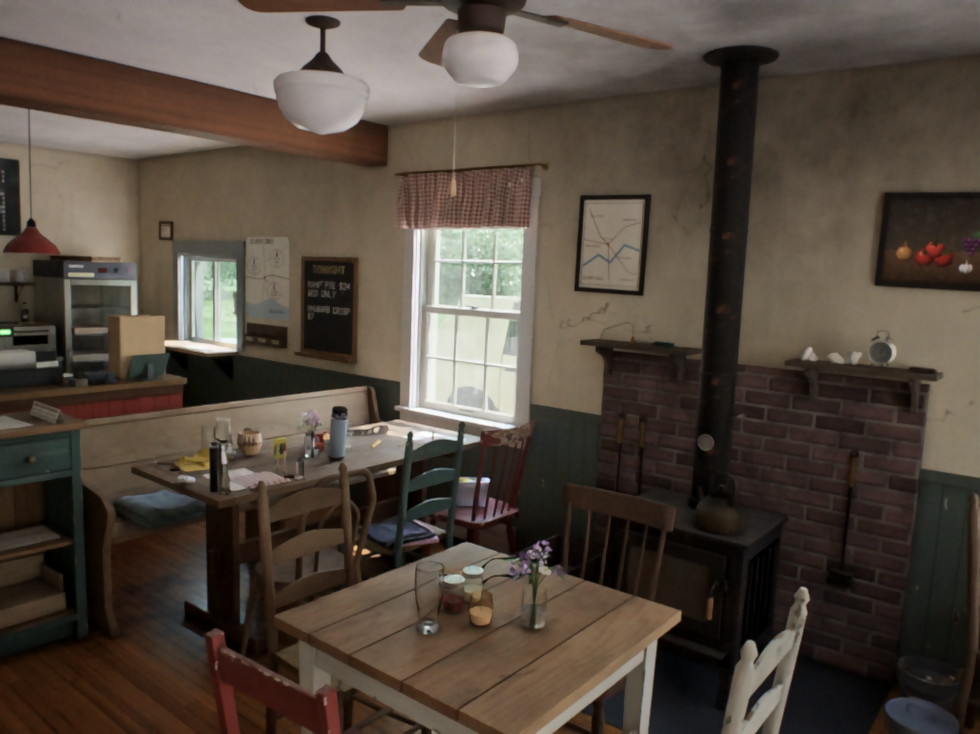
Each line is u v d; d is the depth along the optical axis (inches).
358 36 118.47
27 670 119.68
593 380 159.89
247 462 140.52
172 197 259.46
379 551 133.31
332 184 207.02
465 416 184.87
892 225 121.97
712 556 114.82
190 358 259.37
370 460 145.68
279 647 131.39
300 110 108.03
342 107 108.61
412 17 108.61
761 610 122.01
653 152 147.59
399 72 139.54
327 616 79.64
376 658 71.39
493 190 167.52
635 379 151.51
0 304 241.97
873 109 122.66
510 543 158.28
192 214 252.21
